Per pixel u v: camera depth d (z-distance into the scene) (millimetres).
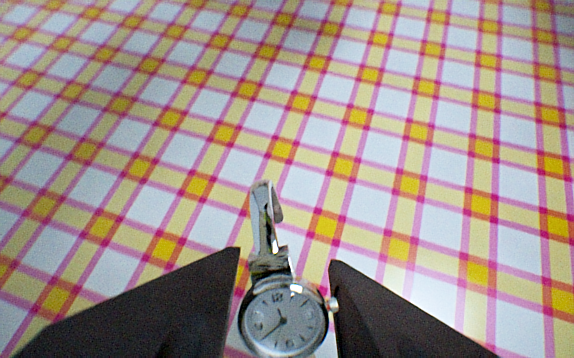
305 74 262
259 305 79
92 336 52
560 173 214
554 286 180
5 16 308
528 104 243
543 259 187
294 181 215
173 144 232
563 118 236
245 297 78
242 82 260
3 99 256
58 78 266
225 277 79
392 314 75
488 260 188
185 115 245
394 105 245
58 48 284
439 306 176
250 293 77
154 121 242
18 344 172
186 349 55
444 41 278
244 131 236
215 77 263
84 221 205
